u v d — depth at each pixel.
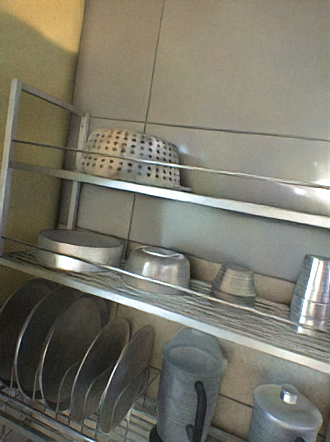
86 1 0.927
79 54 0.941
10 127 0.704
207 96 0.807
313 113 0.721
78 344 0.829
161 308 0.589
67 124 0.955
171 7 0.835
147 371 0.890
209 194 0.812
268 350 0.520
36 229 0.919
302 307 0.593
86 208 0.948
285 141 0.744
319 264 0.583
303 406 0.623
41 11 0.801
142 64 0.869
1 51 0.723
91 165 0.661
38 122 0.855
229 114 0.788
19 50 0.764
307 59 0.723
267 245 0.765
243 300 0.628
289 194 0.744
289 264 0.748
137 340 0.734
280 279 0.757
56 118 0.911
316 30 0.715
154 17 0.853
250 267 0.780
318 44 0.714
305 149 0.729
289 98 0.738
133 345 0.719
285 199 0.747
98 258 0.725
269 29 0.750
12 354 0.820
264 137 0.760
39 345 0.799
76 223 0.963
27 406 0.718
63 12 0.864
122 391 0.709
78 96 0.946
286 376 0.758
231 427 0.809
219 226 0.805
